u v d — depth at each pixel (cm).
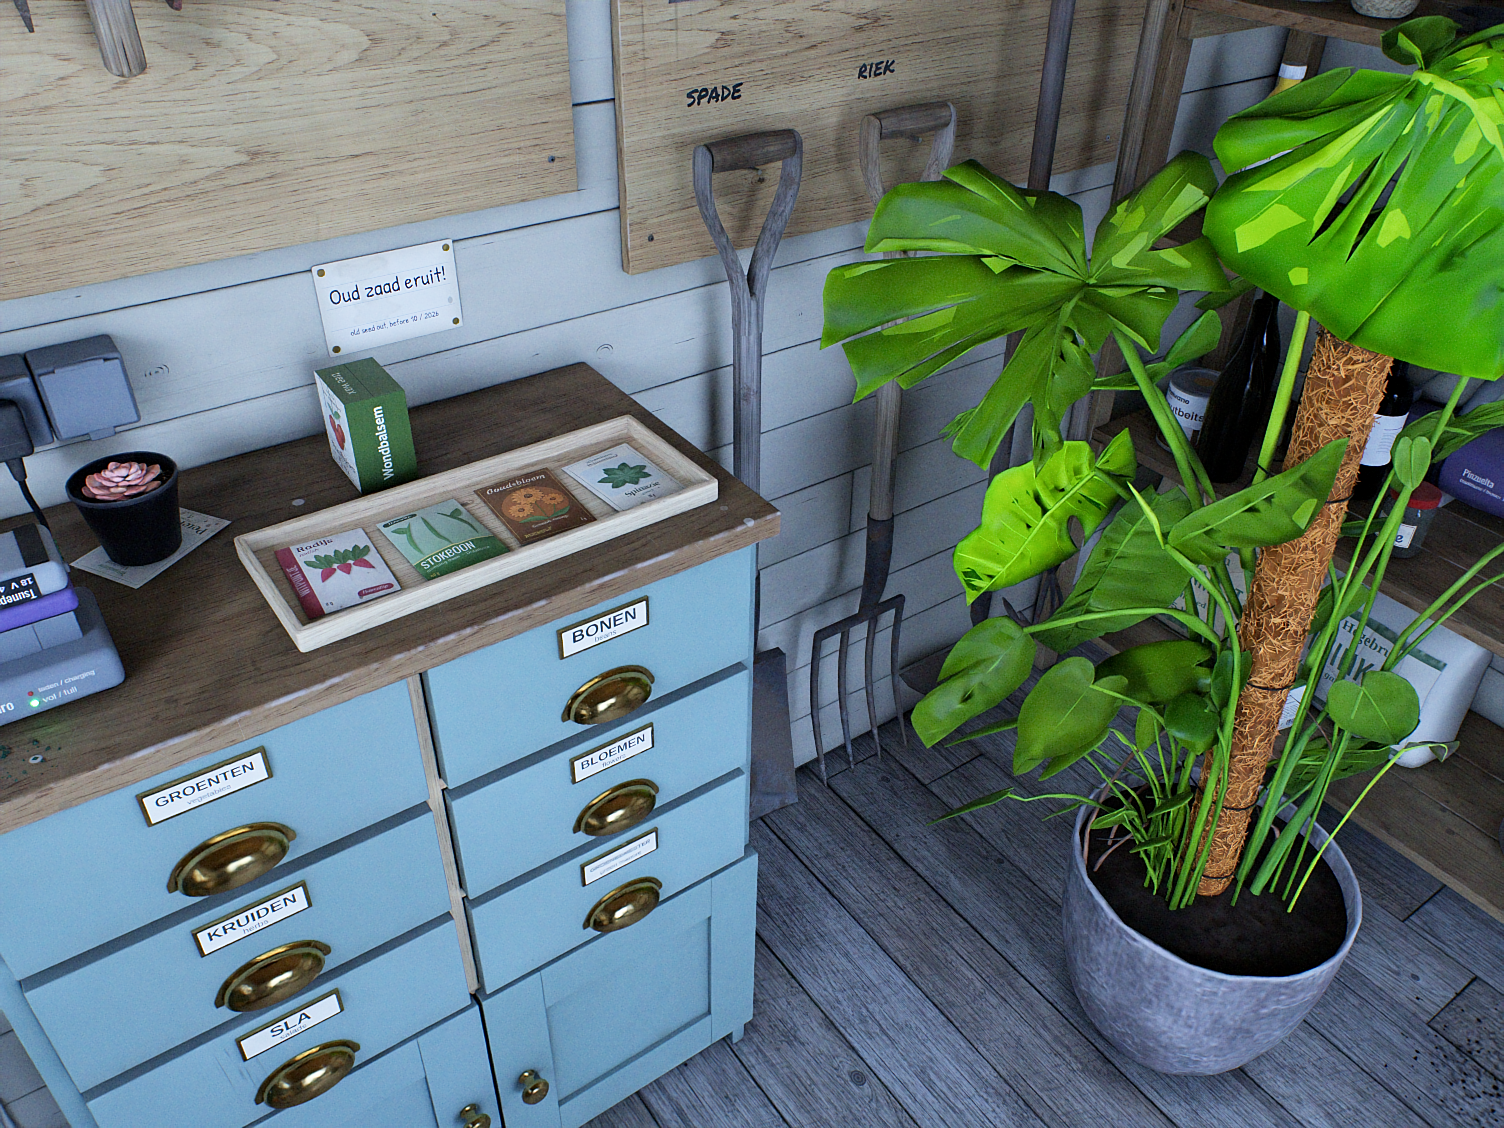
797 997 176.1
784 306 157.7
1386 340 101.9
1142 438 203.7
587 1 121.4
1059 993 177.6
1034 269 103.0
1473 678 186.0
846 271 100.4
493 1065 134.2
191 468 120.3
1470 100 91.7
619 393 135.7
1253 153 100.1
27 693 88.2
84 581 104.3
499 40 116.1
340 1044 116.6
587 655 110.7
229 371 118.3
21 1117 148.8
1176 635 224.0
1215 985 143.6
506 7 114.9
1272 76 196.5
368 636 98.9
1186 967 143.9
